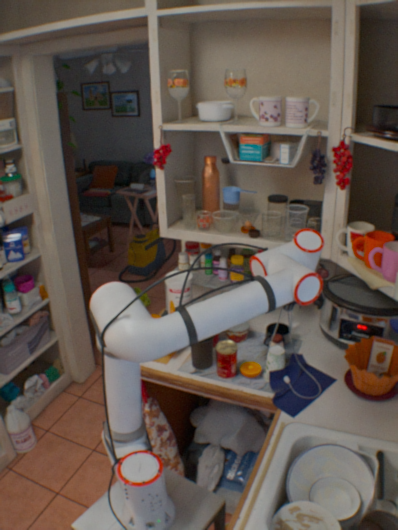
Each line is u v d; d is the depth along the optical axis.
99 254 4.822
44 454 2.231
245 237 1.594
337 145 1.323
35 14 1.862
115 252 4.862
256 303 0.925
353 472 1.106
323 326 1.615
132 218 4.972
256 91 1.644
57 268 2.451
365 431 1.197
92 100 5.912
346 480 1.081
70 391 2.732
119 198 5.374
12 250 2.236
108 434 1.088
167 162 1.650
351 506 1.032
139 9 1.378
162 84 1.518
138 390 1.059
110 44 1.800
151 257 4.282
